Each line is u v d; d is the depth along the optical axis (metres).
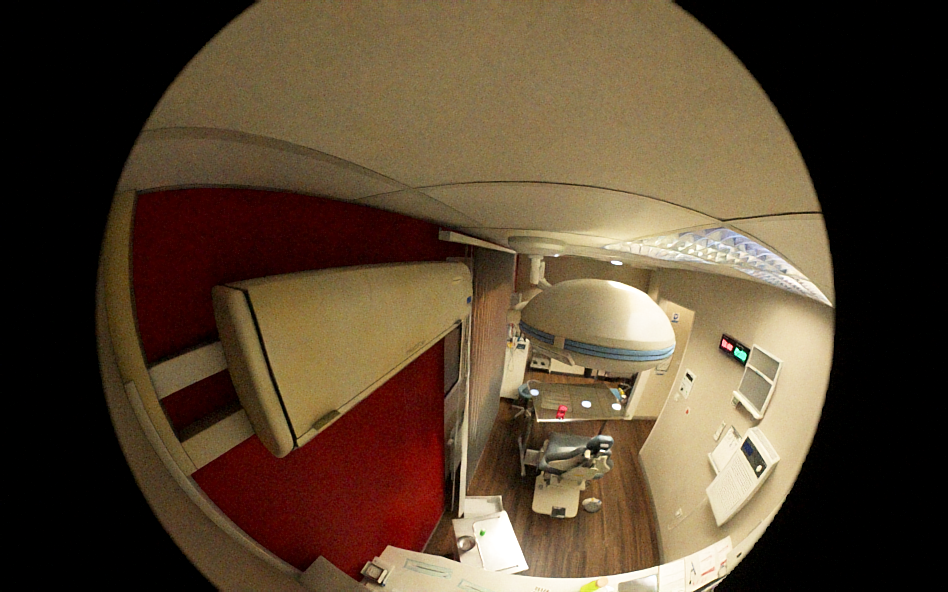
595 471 1.212
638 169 0.197
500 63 0.088
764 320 0.549
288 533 0.266
